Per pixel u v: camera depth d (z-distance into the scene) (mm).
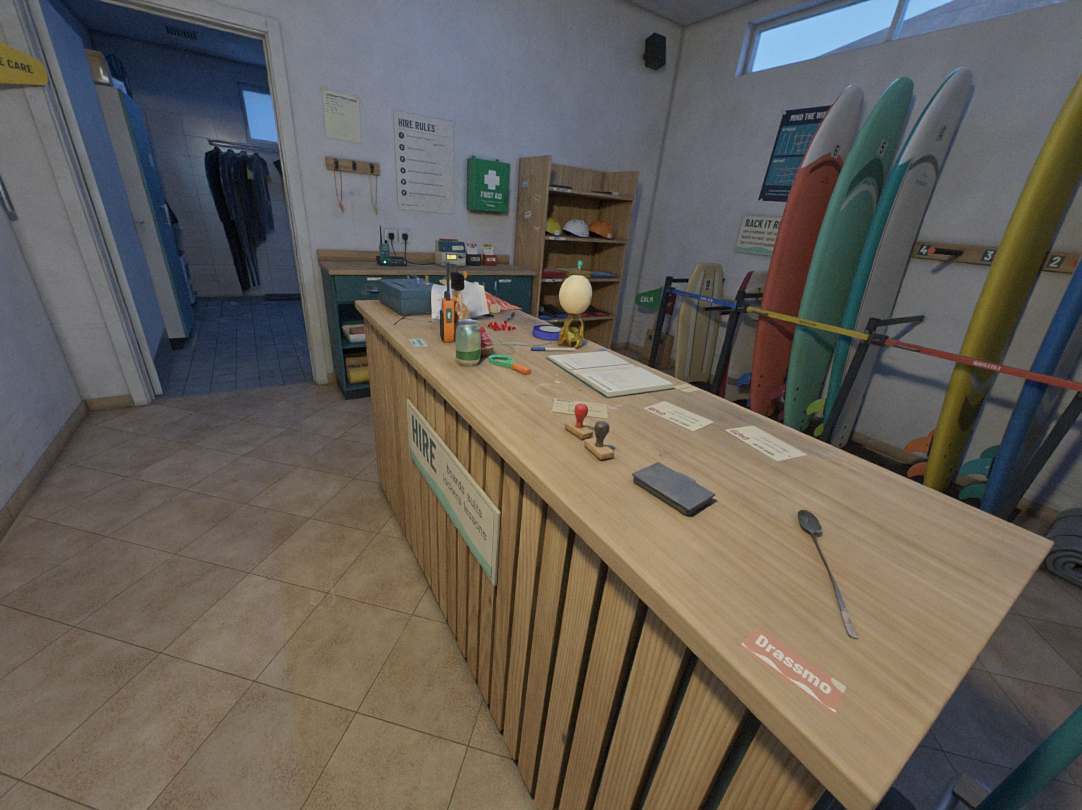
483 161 3094
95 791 986
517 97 3156
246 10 2263
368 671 1288
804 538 593
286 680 1245
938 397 2632
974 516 677
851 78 2739
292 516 1879
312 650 1333
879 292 2476
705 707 484
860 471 781
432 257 3277
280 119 2498
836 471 774
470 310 1596
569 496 638
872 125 2287
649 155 3976
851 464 803
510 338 1414
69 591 1452
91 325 2430
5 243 2046
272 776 1038
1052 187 1800
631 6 3335
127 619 1377
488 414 872
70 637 1308
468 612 1196
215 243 5293
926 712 384
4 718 1102
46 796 971
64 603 1410
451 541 1224
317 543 1745
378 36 2594
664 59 3458
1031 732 1283
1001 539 628
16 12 1892
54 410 2198
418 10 2646
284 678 1249
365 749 1104
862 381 2738
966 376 2077
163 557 1616
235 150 5052
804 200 2629
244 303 5303
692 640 452
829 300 2704
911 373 2724
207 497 1947
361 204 2899
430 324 1496
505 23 2924
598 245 3999
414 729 1156
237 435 2457
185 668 1252
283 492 2024
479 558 1022
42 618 1357
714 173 3626
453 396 948
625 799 659
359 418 2770
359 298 2724
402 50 2683
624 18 3343
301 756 1079
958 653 443
